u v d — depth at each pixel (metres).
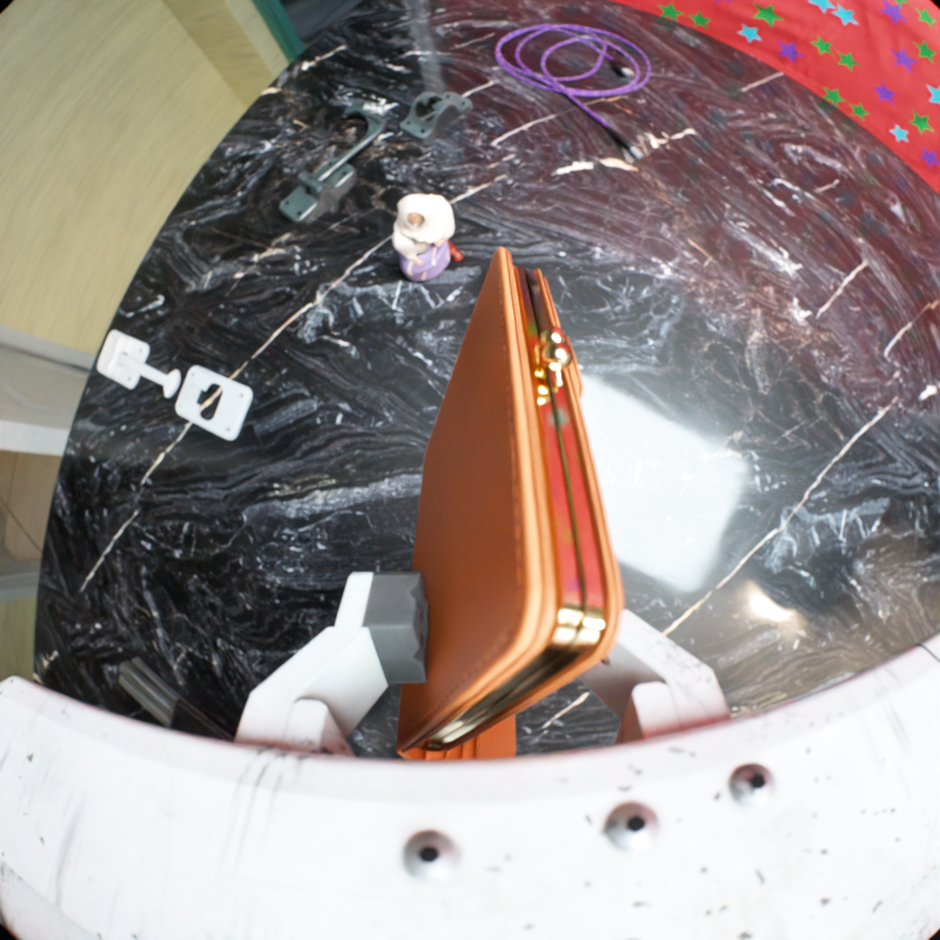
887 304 0.325
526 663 0.054
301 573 0.372
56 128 0.580
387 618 0.079
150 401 0.398
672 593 0.340
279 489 0.377
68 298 0.970
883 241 0.327
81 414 0.412
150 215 1.134
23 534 1.444
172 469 0.391
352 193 0.386
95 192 0.865
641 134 0.361
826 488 0.329
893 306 0.324
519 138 0.373
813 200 0.339
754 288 0.344
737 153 0.350
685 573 0.340
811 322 0.336
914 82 0.182
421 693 0.089
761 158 0.346
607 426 0.352
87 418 0.410
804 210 0.340
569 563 0.053
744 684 0.328
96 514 0.402
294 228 0.390
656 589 0.342
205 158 1.213
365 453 0.371
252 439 0.382
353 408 0.374
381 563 0.365
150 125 0.900
